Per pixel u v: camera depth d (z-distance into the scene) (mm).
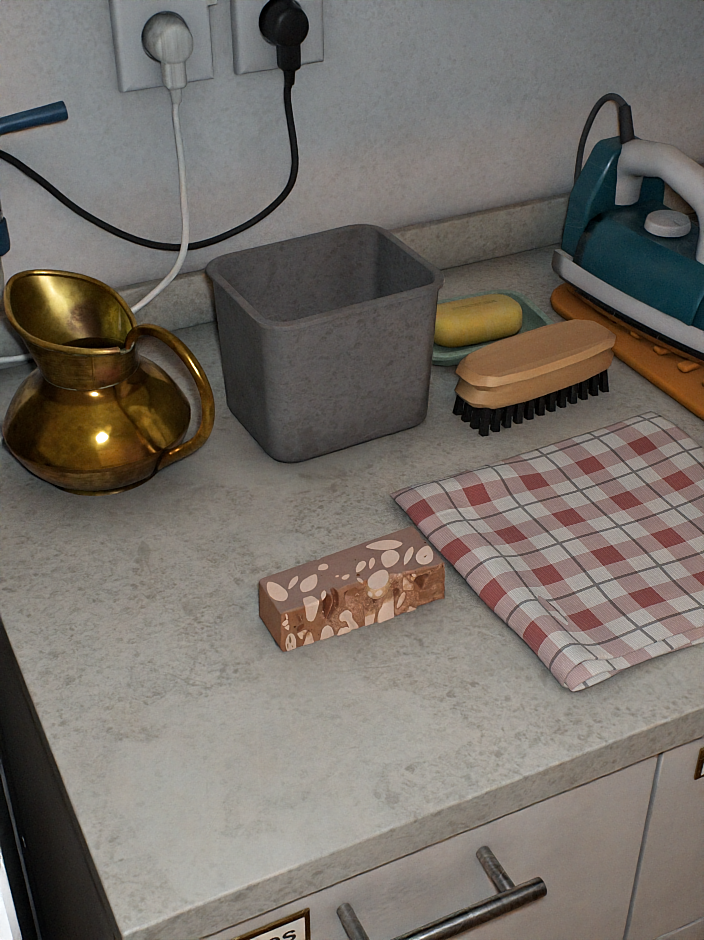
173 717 789
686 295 1090
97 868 700
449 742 772
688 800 890
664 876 933
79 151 1064
